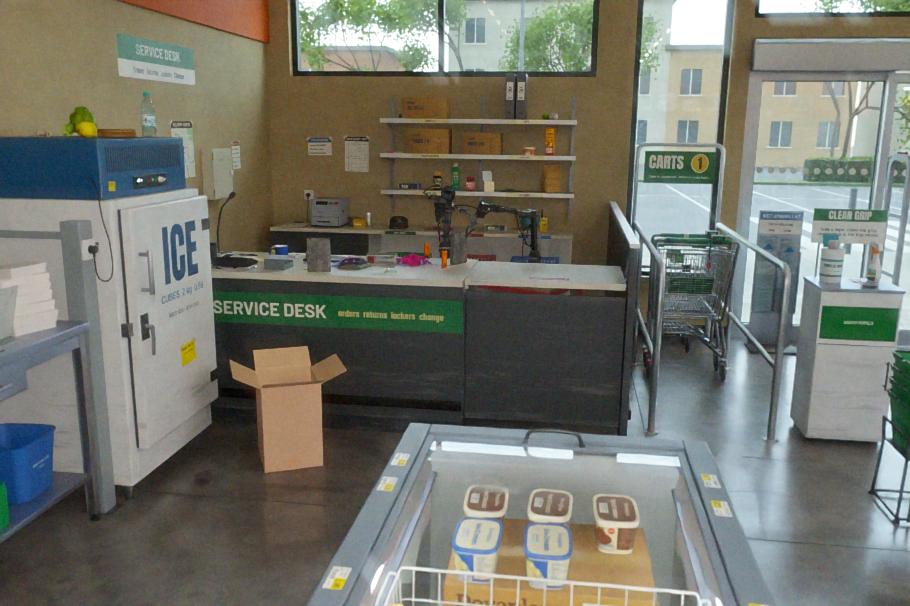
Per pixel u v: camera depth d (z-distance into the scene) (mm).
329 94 6782
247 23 6289
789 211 6271
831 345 4347
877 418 4395
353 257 4602
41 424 3345
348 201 6841
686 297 6716
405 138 6770
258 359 4273
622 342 4264
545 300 4275
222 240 6071
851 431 4430
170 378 3819
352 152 6856
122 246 3452
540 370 4362
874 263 4439
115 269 3428
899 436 3648
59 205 3397
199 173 5652
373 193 6910
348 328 4444
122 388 3541
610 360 4294
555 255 6787
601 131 6528
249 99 6462
